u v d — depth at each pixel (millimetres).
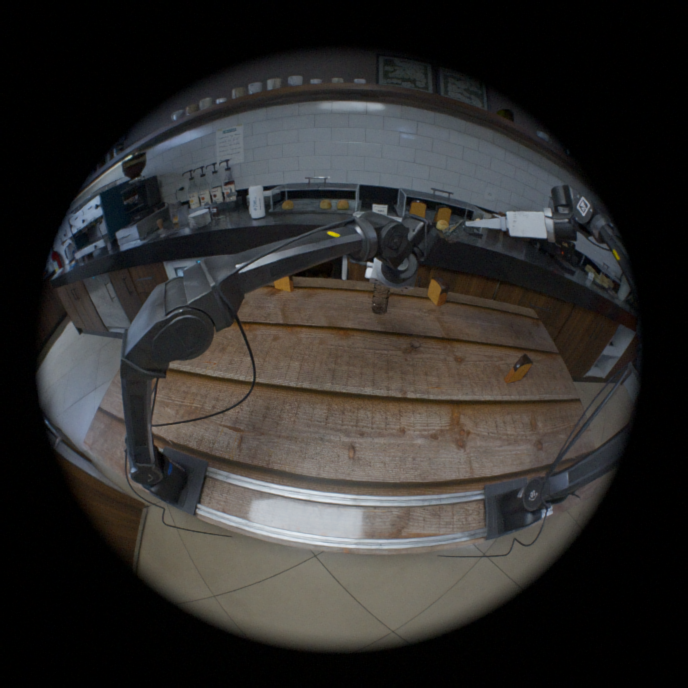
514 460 434
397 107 839
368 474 444
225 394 563
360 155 1120
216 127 938
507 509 312
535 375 613
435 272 1009
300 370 624
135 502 699
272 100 803
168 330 182
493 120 648
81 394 1232
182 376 592
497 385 592
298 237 221
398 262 334
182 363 625
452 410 544
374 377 613
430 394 578
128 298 1286
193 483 376
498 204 1163
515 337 736
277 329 728
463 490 404
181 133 912
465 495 379
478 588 582
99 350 1612
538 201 1032
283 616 546
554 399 544
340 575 738
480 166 1010
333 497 395
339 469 451
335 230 280
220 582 631
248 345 259
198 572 641
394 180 1214
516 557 652
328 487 424
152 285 1196
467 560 725
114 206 922
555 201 254
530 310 872
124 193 963
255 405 547
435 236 341
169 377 586
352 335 716
